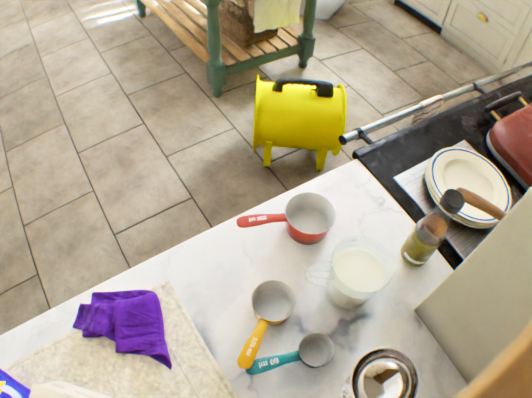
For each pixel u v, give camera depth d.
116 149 2.074
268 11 1.786
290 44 2.228
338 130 1.736
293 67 2.429
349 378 0.630
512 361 0.164
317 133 1.755
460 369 0.620
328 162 2.033
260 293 0.697
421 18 2.820
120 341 0.641
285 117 1.724
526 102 1.008
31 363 0.630
